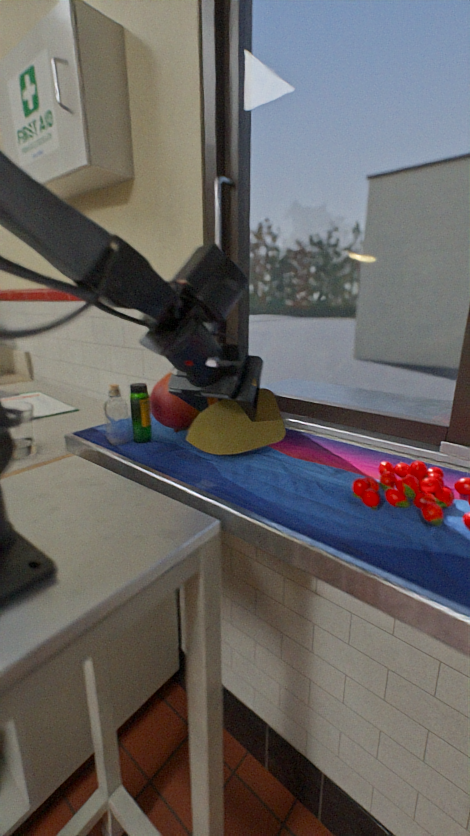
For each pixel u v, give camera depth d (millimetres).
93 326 1101
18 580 330
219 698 504
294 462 564
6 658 270
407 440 619
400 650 673
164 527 422
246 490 480
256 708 980
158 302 385
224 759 1019
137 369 1006
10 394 1138
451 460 557
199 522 431
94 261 349
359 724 769
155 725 1099
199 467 546
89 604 316
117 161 817
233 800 939
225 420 571
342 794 835
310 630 801
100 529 418
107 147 796
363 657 728
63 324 305
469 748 630
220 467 546
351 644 739
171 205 801
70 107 762
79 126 757
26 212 314
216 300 424
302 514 426
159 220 834
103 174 828
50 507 464
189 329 412
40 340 1346
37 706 803
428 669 646
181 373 464
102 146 787
